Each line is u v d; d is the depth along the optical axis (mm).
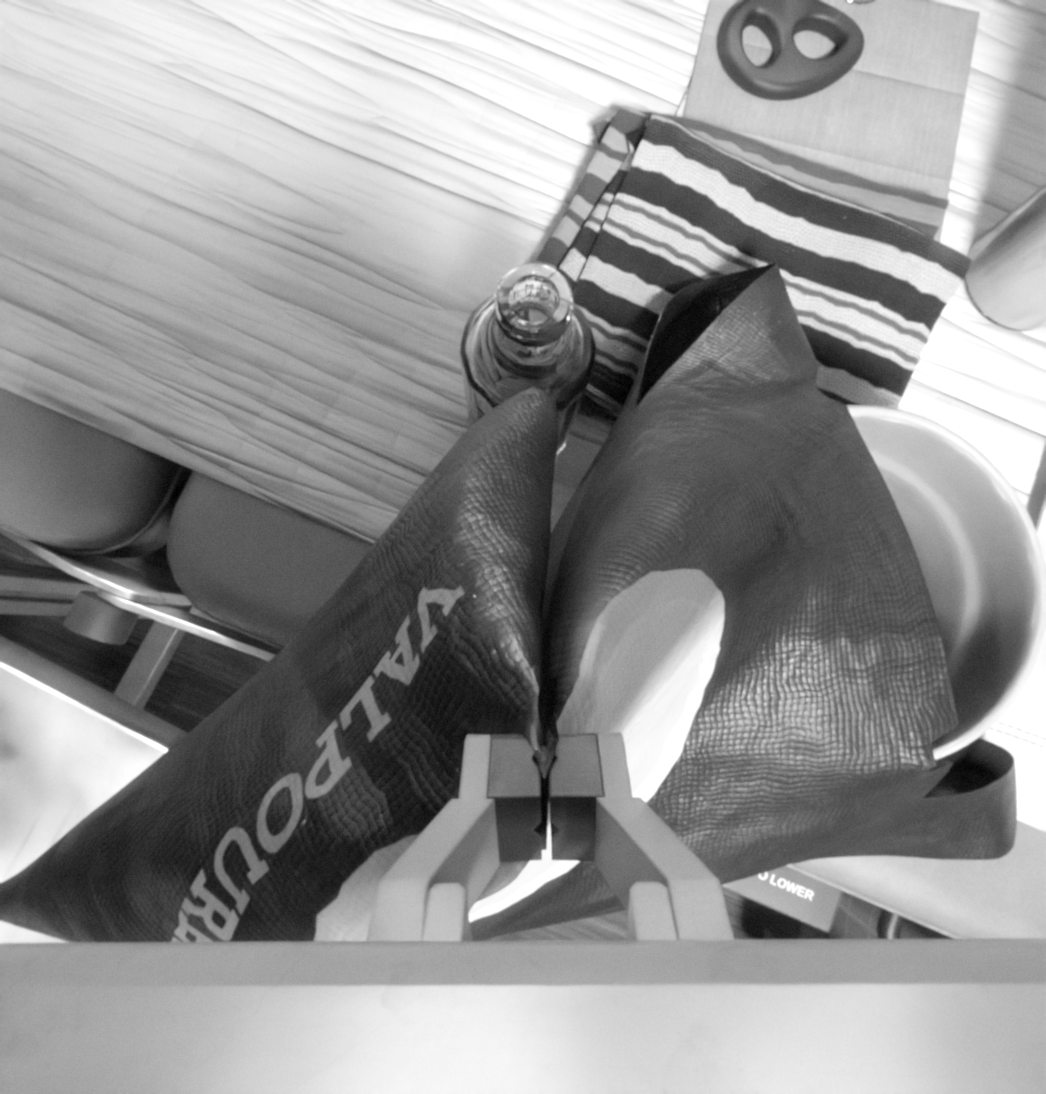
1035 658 273
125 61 433
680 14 447
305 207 426
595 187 401
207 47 435
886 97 441
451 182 429
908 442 297
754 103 438
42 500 403
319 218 425
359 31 441
